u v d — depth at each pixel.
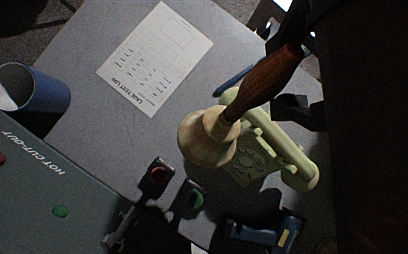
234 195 0.372
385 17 0.051
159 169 0.291
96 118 0.352
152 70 0.367
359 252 0.056
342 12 0.064
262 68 0.108
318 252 0.375
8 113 0.324
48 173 0.134
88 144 0.348
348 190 0.061
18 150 0.134
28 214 0.093
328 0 0.067
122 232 0.112
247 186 0.376
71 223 0.107
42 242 0.084
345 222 0.061
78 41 0.355
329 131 0.070
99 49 0.359
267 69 0.106
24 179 0.113
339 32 0.065
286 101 0.106
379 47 0.053
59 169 0.148
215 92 0.379
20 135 0.153
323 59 0.073
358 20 0.059
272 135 0.268
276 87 0.110
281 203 0.381
